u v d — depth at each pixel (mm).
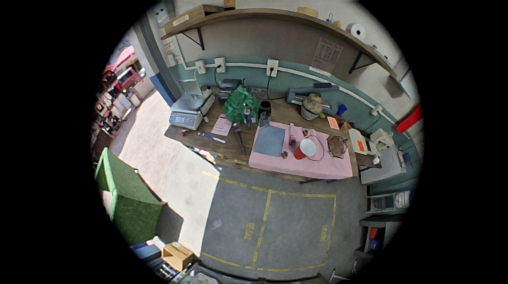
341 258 466
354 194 1023
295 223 913
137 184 653
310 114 526
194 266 403
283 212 996
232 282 361
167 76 575
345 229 748
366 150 552
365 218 740
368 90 412
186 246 623
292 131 522
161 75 607
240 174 1233
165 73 540
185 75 686
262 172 1083
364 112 579
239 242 779
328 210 960
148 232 408
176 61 539
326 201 1031
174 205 909
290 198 1086
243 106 546
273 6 224
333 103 604
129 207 295
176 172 1161
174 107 498
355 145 572
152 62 437
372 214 730
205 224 857
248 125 496
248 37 407
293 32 334
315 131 550
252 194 1110
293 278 434
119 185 299
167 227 702
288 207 1027
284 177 1057
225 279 379
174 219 801
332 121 608
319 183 1174
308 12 162
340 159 456
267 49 460
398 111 324
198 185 1111
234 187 1143
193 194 1040
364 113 586
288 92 649
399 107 293
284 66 537
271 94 715
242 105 540
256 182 1189
